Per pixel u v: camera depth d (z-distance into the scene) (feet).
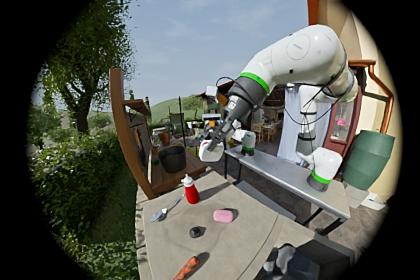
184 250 0.534
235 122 1.942
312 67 0.204
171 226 0.802
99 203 2.009
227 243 0.625
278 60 0.338
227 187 1.557
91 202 1.552
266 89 0.539
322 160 0.916
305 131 1.211
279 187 3.923
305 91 0.949
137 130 1.742
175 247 0.551
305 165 4.784
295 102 4.437
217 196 1.360
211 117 1.269
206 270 0.350
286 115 5.388
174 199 1.267
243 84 0.552
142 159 1.554
